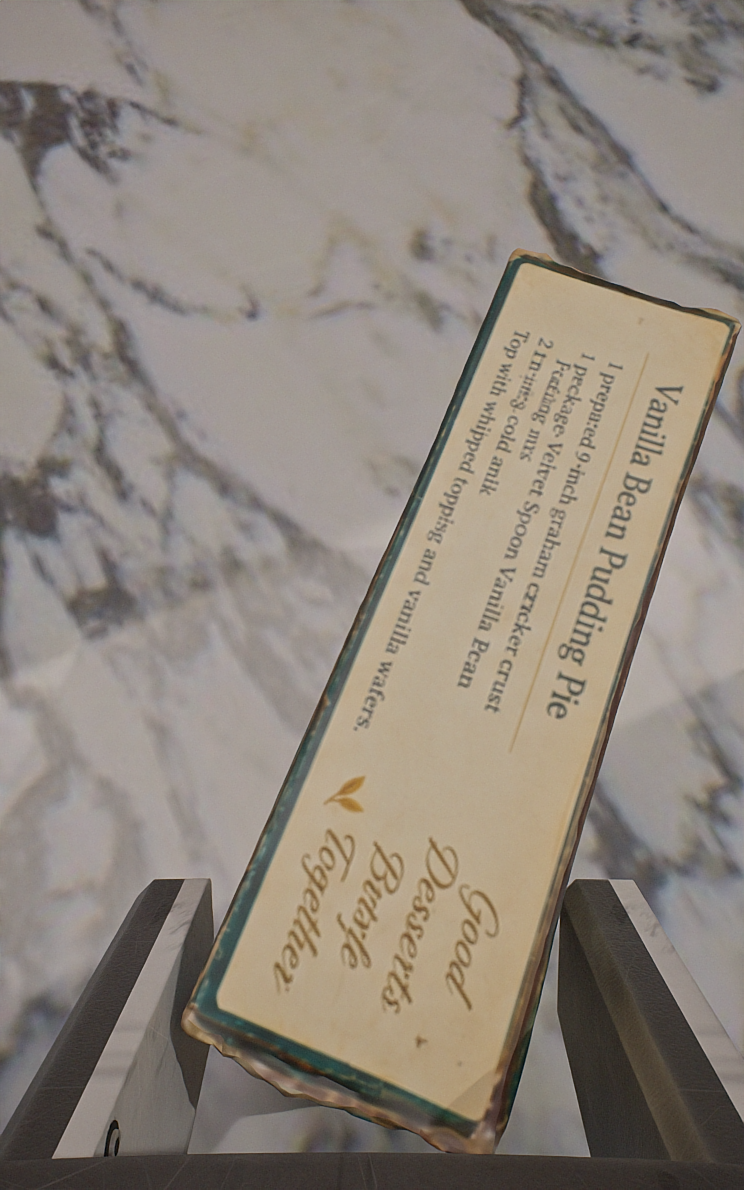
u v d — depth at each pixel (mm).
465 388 131
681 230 257
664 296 249
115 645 213
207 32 283
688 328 135
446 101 274
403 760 113
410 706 115
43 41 281
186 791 200
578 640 118
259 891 107
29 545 222
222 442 233
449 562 121
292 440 233
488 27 284
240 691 209
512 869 109
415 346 243
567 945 121
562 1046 183
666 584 219
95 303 248
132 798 200
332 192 262
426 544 122
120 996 99
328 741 113
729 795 201
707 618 215
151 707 207
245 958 104
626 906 118
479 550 122
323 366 241
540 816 111
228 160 266
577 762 113
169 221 258
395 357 242
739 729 206
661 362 133
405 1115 101
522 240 256
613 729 206
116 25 283
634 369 133
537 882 108
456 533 123
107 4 286
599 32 283
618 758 203
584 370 132
